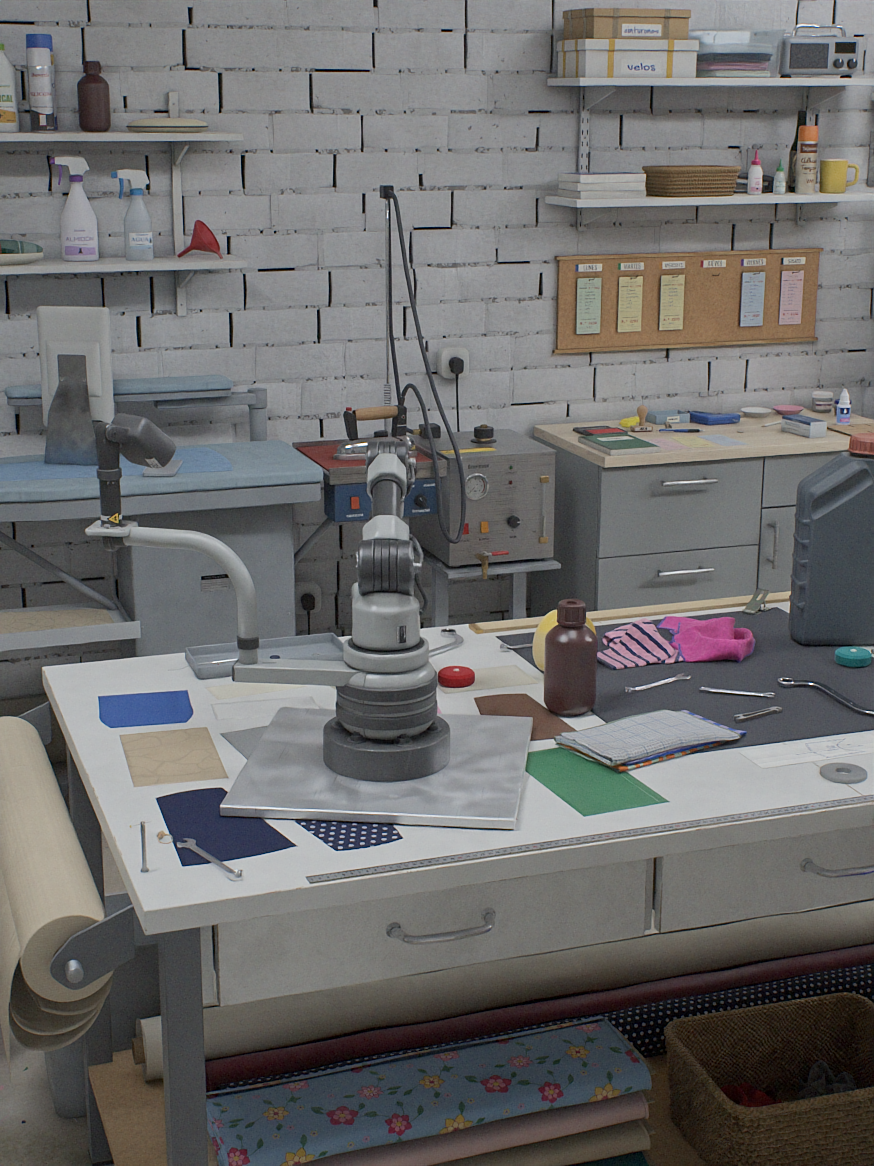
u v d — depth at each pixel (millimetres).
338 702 2387
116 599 4483
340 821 2262
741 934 3261
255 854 2163
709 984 3141
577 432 5021
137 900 2058
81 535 4777
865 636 2978
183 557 4376
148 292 4667
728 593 4939
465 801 2285
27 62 4274
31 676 4831
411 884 2124
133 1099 2902
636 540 4796
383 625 2334
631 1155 2675
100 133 4329
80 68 4467
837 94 5011
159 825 2250
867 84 4951
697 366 5272
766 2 5044
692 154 5089
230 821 2262
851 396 5480
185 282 4621
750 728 2598
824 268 5331
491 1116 2551
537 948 2274
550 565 4681
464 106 4826
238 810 2270
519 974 3120
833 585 2950
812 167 5016
